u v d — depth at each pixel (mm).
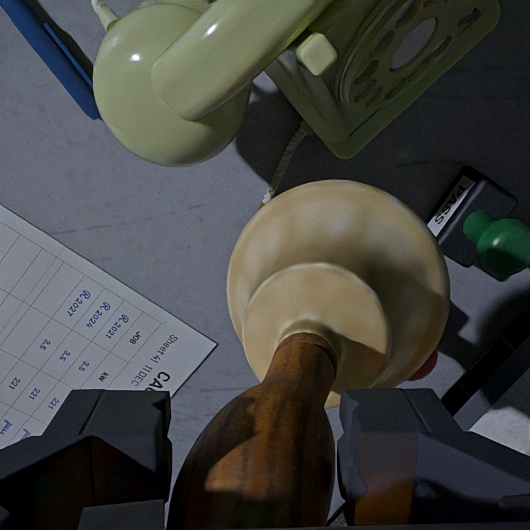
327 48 200
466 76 331
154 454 80
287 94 302
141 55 216
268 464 89
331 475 101
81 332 357
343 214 201
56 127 305
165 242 343
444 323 217
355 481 89
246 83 209
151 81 218
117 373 374
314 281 167
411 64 277
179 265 351
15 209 319
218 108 219
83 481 78
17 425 378
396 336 183
